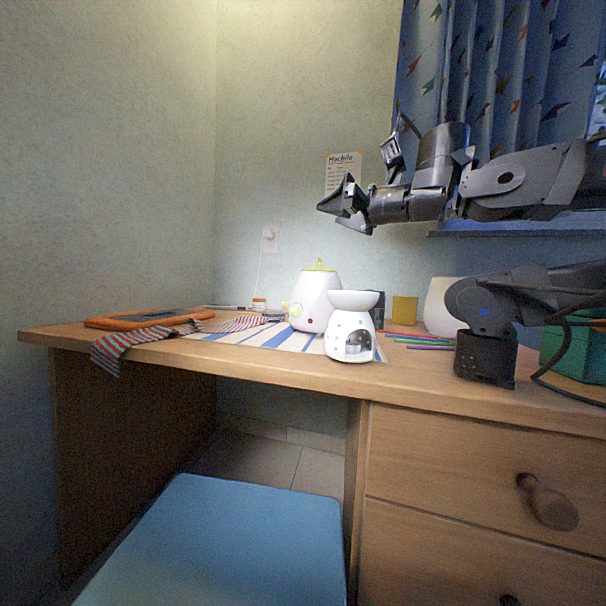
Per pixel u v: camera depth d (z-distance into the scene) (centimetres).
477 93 54.4
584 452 19.8
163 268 65.5
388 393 22.4
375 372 25.3
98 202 47.8
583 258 60.8
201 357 27.8
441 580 23.6
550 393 22.0
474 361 24.0
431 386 22.3
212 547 26.3
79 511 44.6
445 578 23.5
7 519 37.4
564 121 49.4
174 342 33.2
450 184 25.1
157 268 63.4
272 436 88.3
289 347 33.2
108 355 30.1
